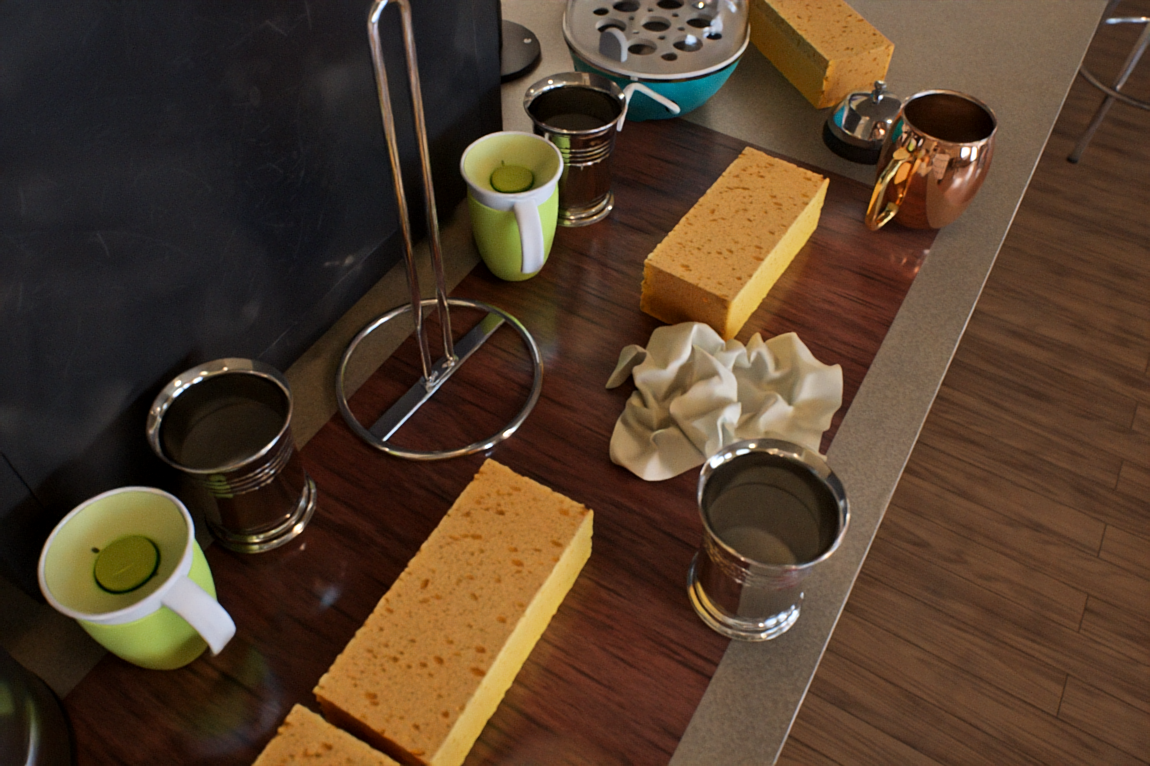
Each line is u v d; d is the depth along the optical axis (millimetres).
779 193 801
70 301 516
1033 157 930
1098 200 2322
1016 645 1576
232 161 580
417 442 699
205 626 521
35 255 485
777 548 624
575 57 919
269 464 586
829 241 846
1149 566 1673
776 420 710
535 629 584
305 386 734
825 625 610
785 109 977
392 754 528
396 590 561
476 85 790
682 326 738
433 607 554
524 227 724
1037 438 1852
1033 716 1499
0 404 503
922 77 1018
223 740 559
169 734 561
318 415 716
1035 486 1780
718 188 804
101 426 573
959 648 1571
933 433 1857
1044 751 1464
